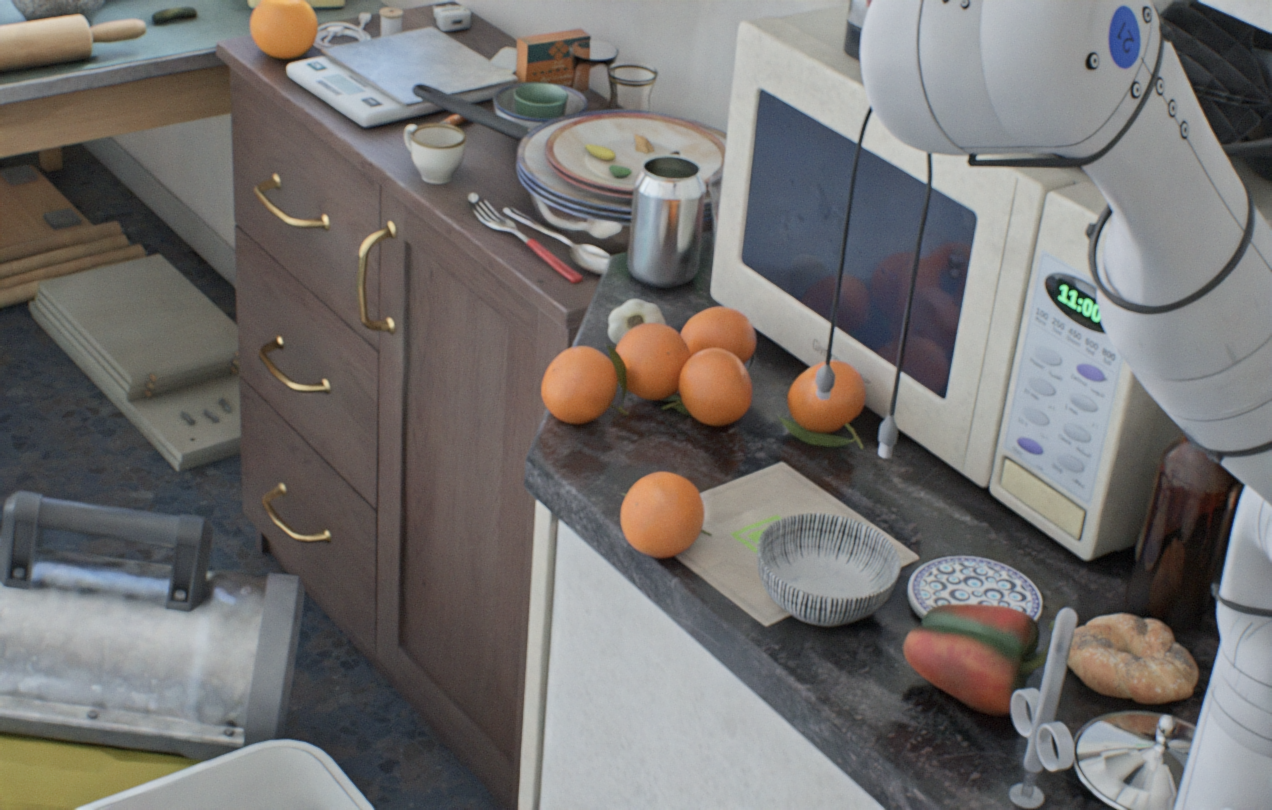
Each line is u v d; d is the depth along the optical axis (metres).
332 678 2.864
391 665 2.763
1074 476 1.610
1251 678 1.204
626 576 1.646
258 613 2.456
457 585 2.557
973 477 1.707
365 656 2.909
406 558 2.658
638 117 2.377
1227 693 1.226
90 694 2.408
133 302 3.542
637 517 1.585
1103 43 0.856
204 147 3.748
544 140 2.345
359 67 2.570
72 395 3.429
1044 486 1.641
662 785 1.736
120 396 3.387
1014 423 1.650
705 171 2.278
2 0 2.875
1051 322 1.587
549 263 2.218
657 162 1.974
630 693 1.740
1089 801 1.410
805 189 1.816
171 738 2.452
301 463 2.835
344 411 2.677
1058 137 0.869
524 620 2.419
